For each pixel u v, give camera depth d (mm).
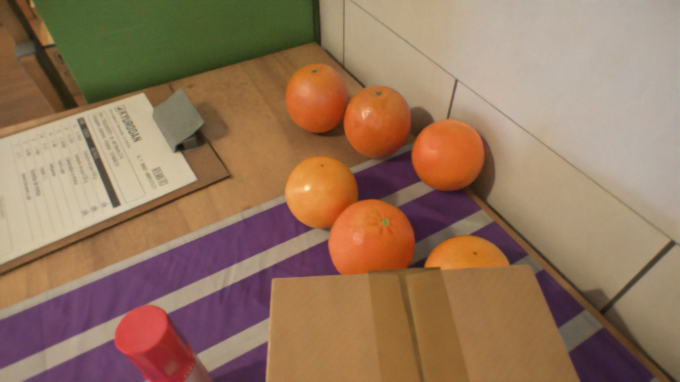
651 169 310
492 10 384
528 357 235
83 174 491
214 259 418
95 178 486
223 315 378
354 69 663
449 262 338
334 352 236
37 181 483
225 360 351
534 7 345
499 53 395
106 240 434
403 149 528
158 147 523
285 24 676
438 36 462
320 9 690
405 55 529
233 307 383
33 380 340
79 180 484
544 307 255
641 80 293
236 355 354
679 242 312
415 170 462
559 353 236
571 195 383
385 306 254
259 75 643
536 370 230
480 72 426
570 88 344
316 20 701
